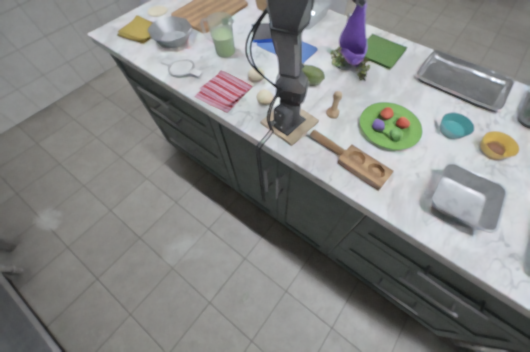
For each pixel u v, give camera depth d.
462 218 0.584
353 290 1.327
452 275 0.693
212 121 0.929
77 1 1.752
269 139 0.753
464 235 0.616
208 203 1.562
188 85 0.864
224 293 1.316
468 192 0.671
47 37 1.728
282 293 1.318
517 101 0.836
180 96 0.877
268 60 0.930
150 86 1.093
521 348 0.741
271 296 1.311
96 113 1.915
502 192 0.624
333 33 1.015
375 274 1.056
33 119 1.881
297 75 0.557
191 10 1.065
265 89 0.811
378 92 0.853
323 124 0.783
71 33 1.821
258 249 1.428
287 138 0.738
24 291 1.316
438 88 0.865
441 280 0.746
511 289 0.558
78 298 1.300
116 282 1.338
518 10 2.634
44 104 1.924
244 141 0.902
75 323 1.247
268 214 1.529
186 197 1.580
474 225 0.578
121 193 1.591
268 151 0.765
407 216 0.639
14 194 1.583
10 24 1.552
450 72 0.903
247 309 1.281
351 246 0.989
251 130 0.770
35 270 1.366
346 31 0.815
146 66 0.911
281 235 1.468
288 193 1.011
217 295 1.311
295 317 1.265
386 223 0.644
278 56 0.500
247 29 1.025
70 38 1.832
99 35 0.998
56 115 1.902
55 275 1.354
